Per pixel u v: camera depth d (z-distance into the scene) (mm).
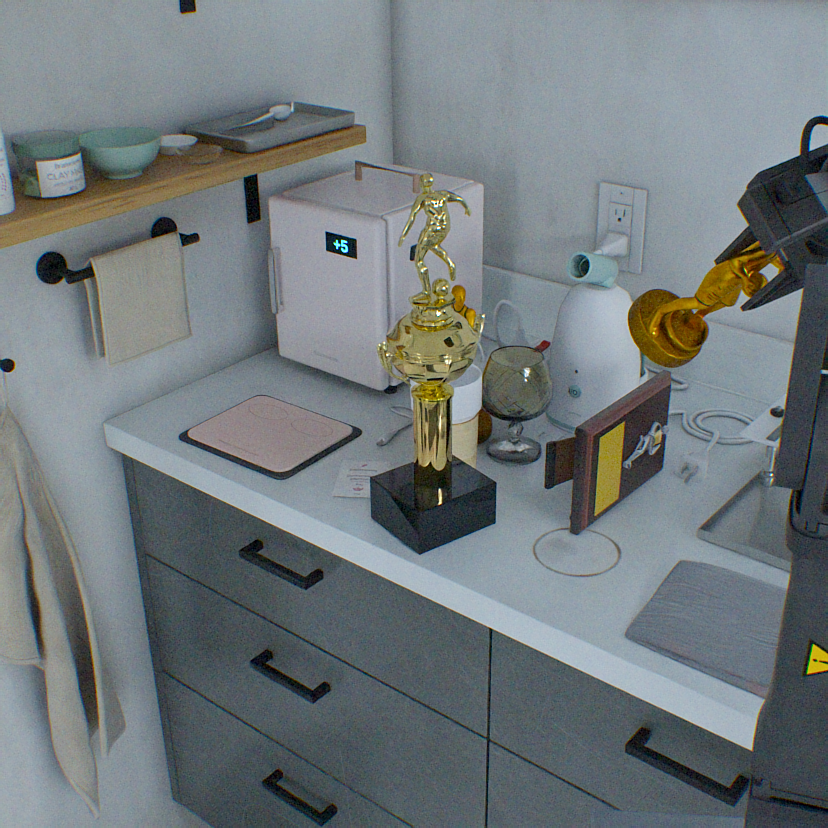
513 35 1517
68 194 1167
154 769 1692
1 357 1289
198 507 1397
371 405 1465
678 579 1100
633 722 1056
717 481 1284
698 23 1349
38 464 1338
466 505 1169
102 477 1456
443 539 1167
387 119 1694
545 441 1374
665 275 1502
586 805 1139
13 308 1284
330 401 1477
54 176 1152
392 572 1170
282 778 1506
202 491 1379
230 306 1549
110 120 1315
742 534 1180
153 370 1473
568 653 1049
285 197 1451
